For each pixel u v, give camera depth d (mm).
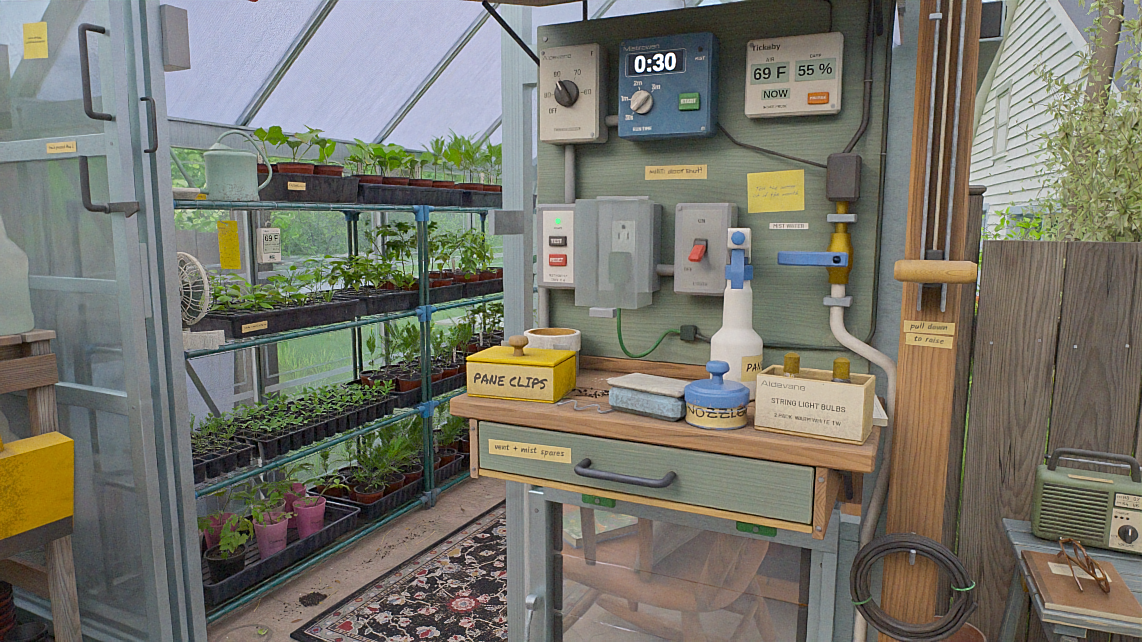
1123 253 1318
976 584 1496
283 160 6366
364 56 2285
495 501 2582
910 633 840
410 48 2394
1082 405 1376
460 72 2697
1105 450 1369
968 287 1447
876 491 907
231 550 1824
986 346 1434
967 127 774
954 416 1488
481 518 2413
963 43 739
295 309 1918
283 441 1924
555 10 2735
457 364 2723
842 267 858
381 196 2238
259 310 1943
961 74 743
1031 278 1386
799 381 726
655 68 913
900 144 865
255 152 2203
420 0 2224
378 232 2634
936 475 831
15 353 1394
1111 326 1340
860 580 854
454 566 2086
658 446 782
